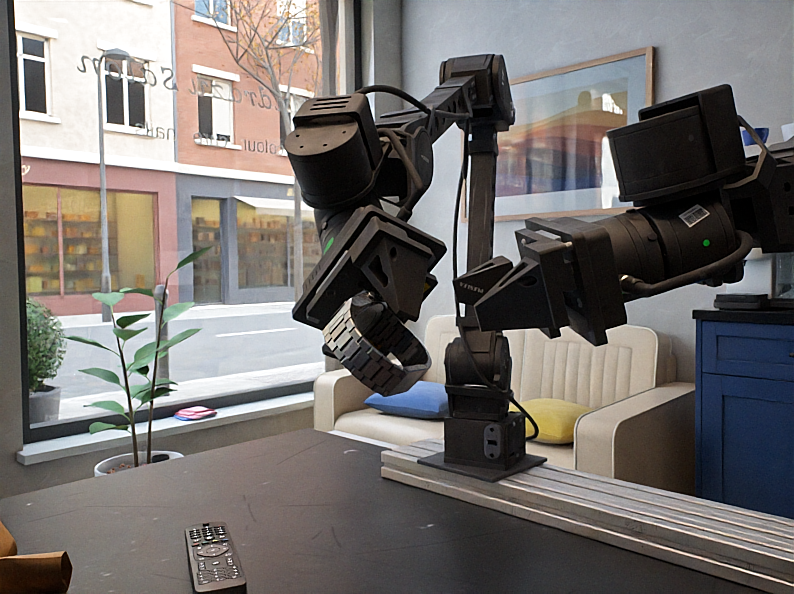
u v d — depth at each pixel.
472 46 3.207
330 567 0.766
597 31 2.777
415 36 3.448
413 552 0.803
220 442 2.793
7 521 0.922
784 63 2.324
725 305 2.080
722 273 0.444
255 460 1.188
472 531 0.863
